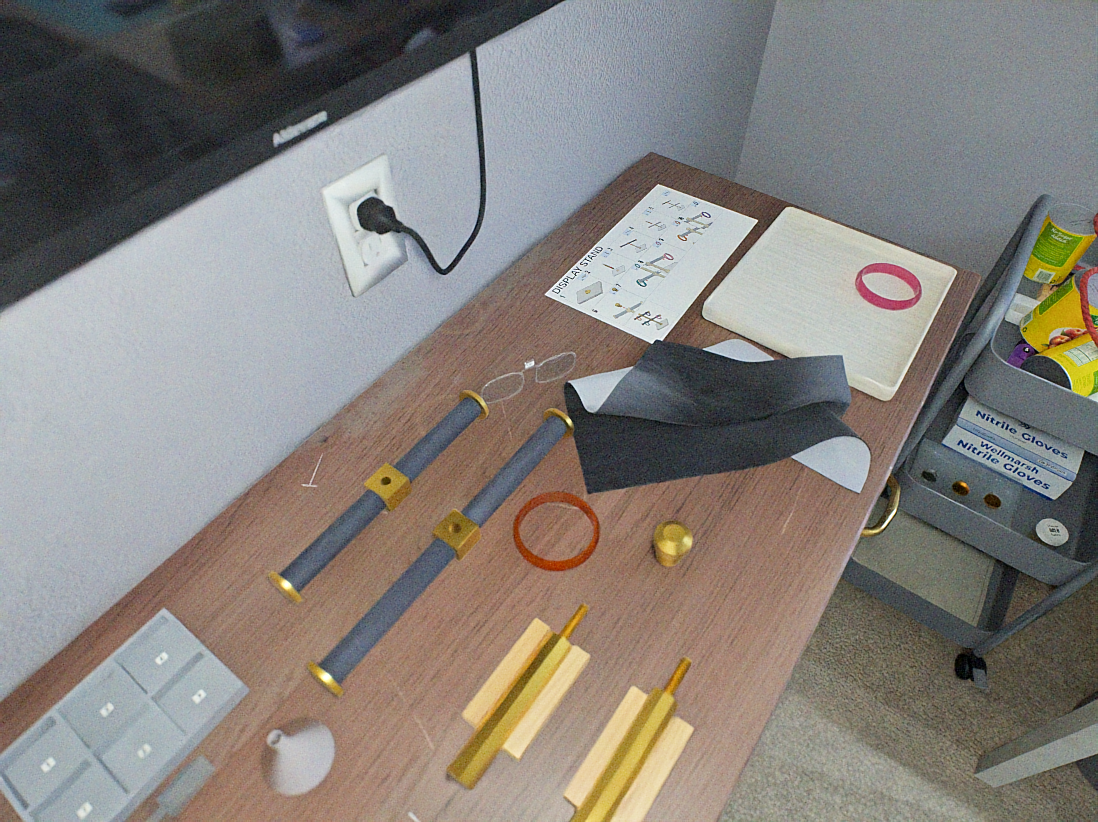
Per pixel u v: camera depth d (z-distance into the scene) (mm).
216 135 374
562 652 498
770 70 1227
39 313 404
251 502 605
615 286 793
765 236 828
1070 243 985
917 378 704
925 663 1325
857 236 834
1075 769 1200
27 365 412
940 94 1087
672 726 477
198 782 453
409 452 601
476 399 634
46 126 304
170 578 558
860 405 681
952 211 1195
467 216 715
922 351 730
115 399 474
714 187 926
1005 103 1040
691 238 852
